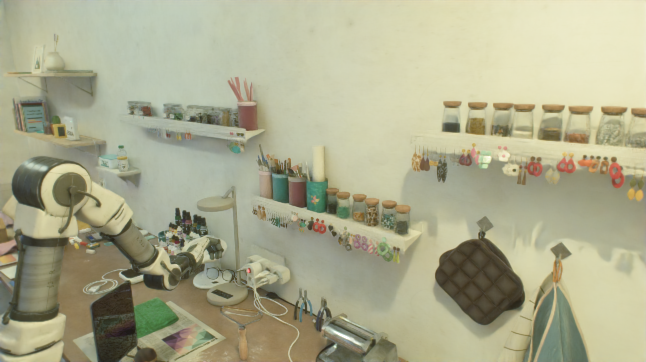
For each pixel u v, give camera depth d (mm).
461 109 1168
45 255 802
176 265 1105
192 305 1793
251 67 1729
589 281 1030
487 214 1171
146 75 2331
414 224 1333
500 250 1155
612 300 1004
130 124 2341
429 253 1318
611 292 1002
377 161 1389
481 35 1098
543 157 1049
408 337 1431
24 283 796
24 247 801
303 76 1544
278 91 1646
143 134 2480
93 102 2895
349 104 1425
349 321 1449
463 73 1146
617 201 962
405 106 1283
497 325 1209
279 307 1772
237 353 1481
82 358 1463
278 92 1647
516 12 1033
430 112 1232
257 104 1744
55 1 3031
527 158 978
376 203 1344
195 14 1924
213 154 2027
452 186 1226
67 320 1692
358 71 1377
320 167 1505
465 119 1165
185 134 1966
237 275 1894
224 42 1818
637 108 855
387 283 1451
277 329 1618
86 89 2937
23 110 3257
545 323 1088
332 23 1413
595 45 938
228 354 1476
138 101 2353
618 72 919
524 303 1146
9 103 4015
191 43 1986
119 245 982
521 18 1028
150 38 2231
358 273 1533
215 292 1844
